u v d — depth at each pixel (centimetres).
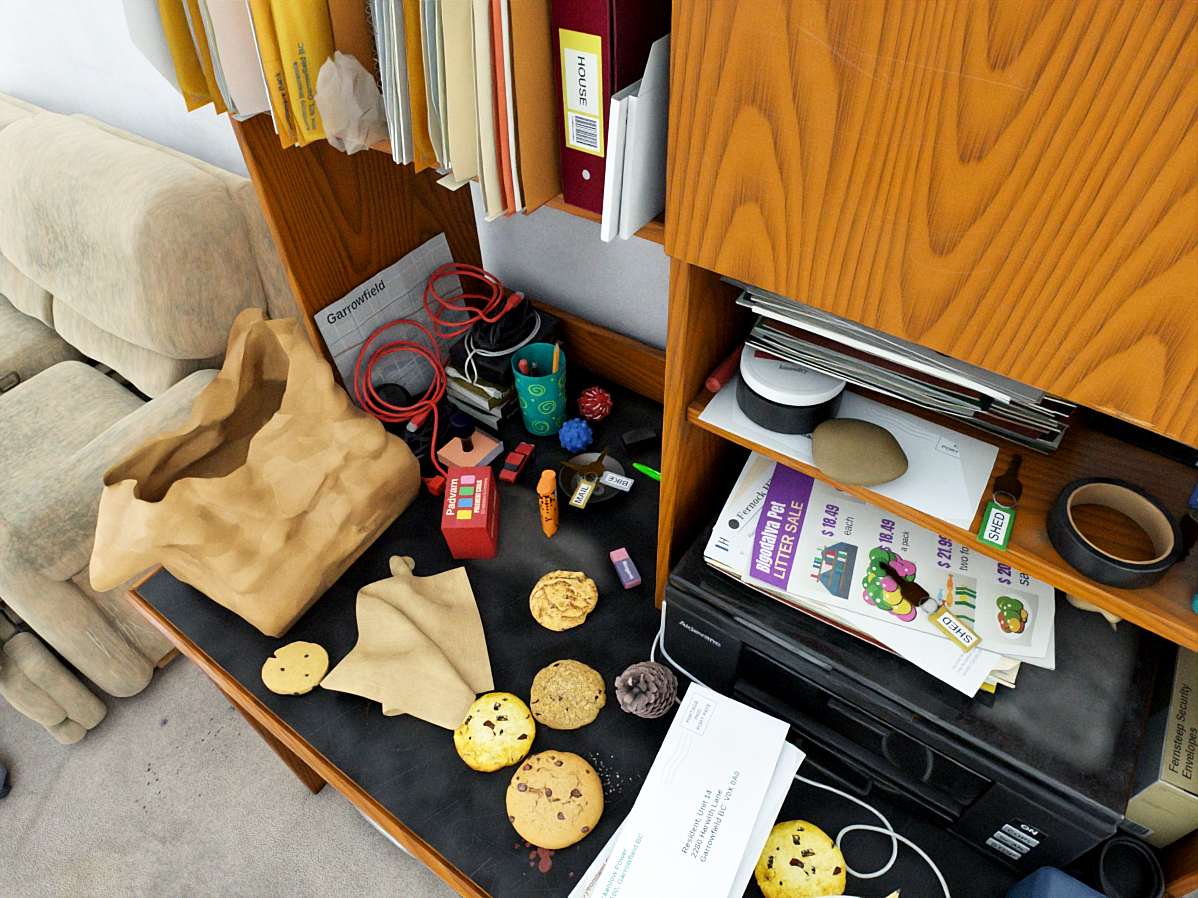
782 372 64.3
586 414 115.0
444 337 113.4
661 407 118.7
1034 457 63.5
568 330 121.1
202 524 81.7
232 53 67.3
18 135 148.6
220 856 142.9
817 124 42.5
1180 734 69.2
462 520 93.0
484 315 110.8
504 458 112.0
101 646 147.7
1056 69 34.0
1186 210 34.3
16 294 184.7
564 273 119.0
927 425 66.3
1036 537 57.8
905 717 65.0
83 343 171.8
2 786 148.3
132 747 158.1
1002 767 62.9
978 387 52.6
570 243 114.1
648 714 80.9
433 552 100.5
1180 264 35.9
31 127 149.6
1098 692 65.1
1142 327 38.8
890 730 68.6
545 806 76.2
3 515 130.4
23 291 183.0
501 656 89.9
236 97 70.0
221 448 99.0
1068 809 60.6
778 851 72.5
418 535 102.5
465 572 97.9
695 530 88.6
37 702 142.0
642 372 117.0
